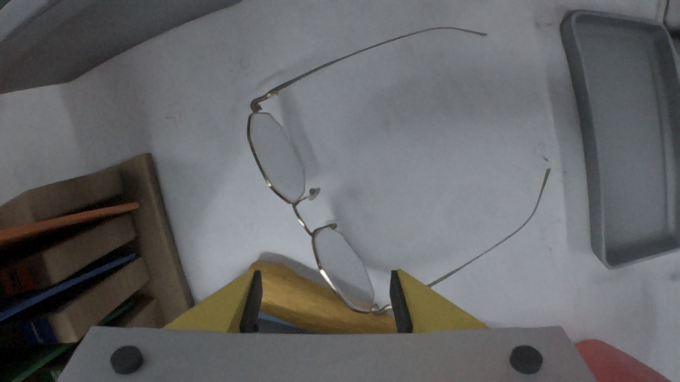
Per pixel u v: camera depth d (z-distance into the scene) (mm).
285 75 205
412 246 236
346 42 196
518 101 201
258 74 205
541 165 213
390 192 225
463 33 189
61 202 158
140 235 229
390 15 189
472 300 246
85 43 146
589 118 182
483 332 67
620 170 205
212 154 222
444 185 222
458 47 193
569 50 176
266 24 194
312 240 200
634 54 174
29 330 157
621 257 213
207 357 61
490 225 228
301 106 211
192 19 186
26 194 133
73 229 215
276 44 198
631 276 233
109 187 202
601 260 209
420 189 224
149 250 232
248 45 199
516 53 190
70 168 227
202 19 192
